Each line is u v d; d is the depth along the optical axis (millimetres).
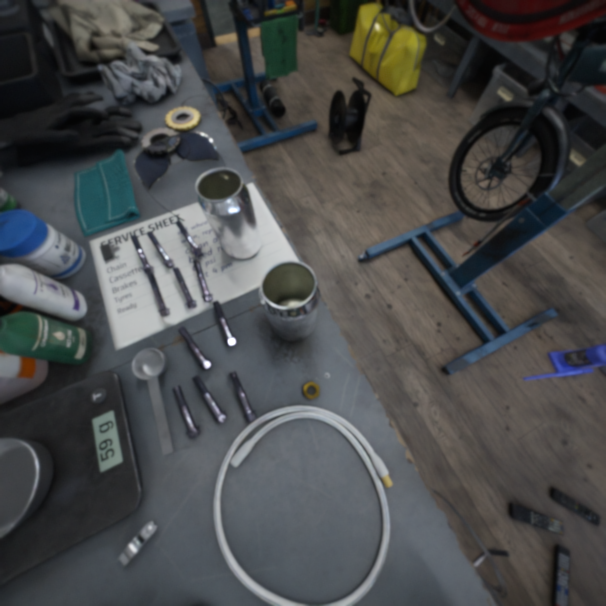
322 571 239
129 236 381
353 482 266
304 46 2373
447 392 1210
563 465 1100
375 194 1682
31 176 426
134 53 477
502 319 1354
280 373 308
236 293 347
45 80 447
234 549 244
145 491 261
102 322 330
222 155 450
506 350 1290
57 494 245
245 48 1576
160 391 287
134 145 458
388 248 1460
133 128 460
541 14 481
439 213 1626
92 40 528
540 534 1008
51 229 320
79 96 444
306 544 246
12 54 475
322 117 1981
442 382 1227
